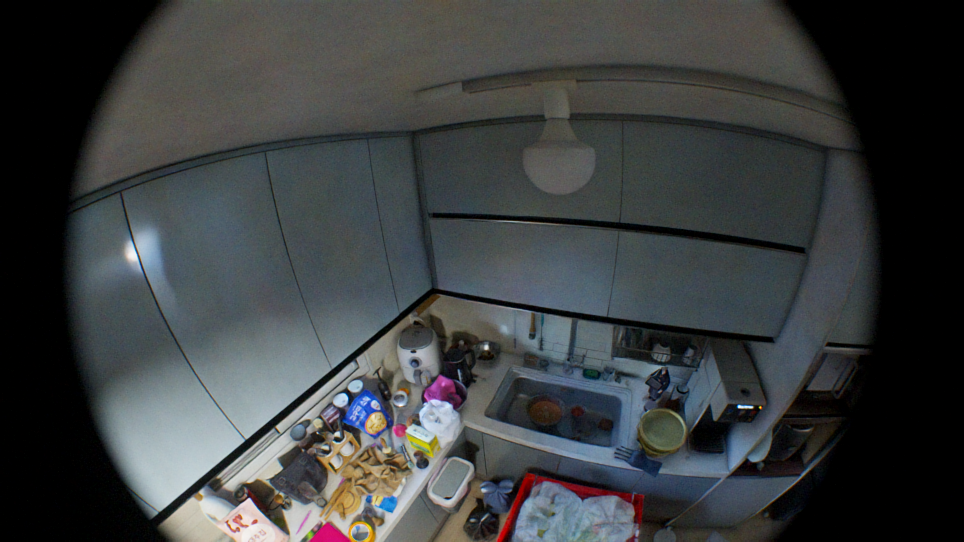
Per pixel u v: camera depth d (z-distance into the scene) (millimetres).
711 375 951
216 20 84
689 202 769
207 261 506
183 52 93
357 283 1000
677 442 893
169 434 363
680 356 1038
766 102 270
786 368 605
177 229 424
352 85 329
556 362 1703
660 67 265
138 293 339
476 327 1895
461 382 1570
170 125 198
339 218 891
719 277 794
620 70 293
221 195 519
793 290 631
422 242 1341
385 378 1666
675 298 910
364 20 157
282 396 717
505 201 1095
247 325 619
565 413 1576
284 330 732
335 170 843
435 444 1160
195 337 476
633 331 1346
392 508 899
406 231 1225
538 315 1629
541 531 955
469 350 1620
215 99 201
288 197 705
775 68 144
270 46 149
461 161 1110
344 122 620
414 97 483
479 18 182
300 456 911
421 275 1364
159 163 325
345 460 1111
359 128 785
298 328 779
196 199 459
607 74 304
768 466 653
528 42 240
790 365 584
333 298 903
